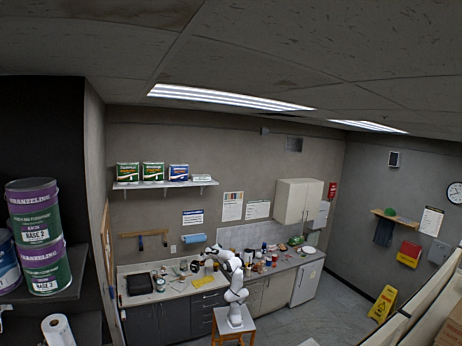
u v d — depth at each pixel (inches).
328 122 105.52
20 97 29.13
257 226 130.48
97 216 51.76
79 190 37.05
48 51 20.26
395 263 118.68
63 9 12.14
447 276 48.38
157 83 40.76
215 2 12.54
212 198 113.31
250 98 55.22
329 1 11.09
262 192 126.92
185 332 97.13
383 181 127.56
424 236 103.81
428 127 60.76
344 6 11.27
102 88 47.05
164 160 98.16
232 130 109.99
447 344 24.13
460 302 27.68
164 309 88.99
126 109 86.08
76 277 29.18
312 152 138.42
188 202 107.85
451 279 49.47
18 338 29.92
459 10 8.00
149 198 98.71
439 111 34.31
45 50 19.81
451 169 91.15
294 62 23.70
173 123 96.30
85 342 33.99
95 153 52.47
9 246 23.47
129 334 83.75
